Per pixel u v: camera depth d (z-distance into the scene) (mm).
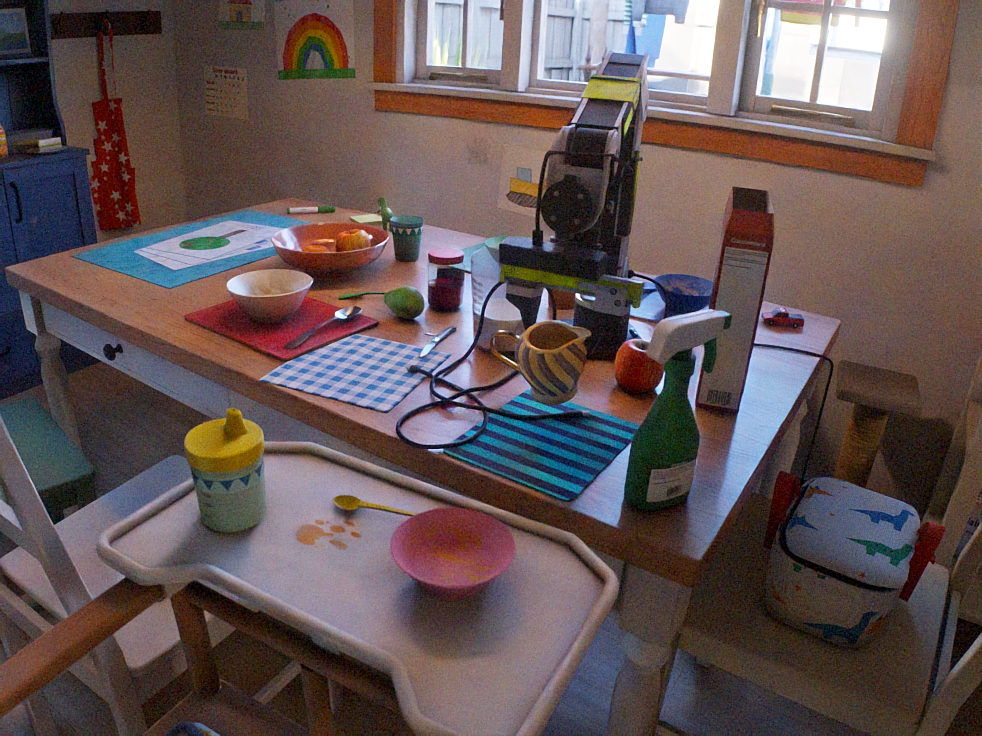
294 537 700
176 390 1285
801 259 1886
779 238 1901
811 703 990
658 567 763
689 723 1400
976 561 1112
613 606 871
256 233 1779
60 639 577
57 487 1286
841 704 960
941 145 1597
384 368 1114
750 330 973
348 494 771
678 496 811
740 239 929
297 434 1112
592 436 950
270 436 1157
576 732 1378
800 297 1921
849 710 955
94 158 2875
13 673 536
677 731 1173
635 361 1050
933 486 1871
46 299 1415
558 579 664
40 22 2359
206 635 737
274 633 649
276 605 601
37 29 2385
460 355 1173
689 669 1534
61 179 2421
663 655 852
